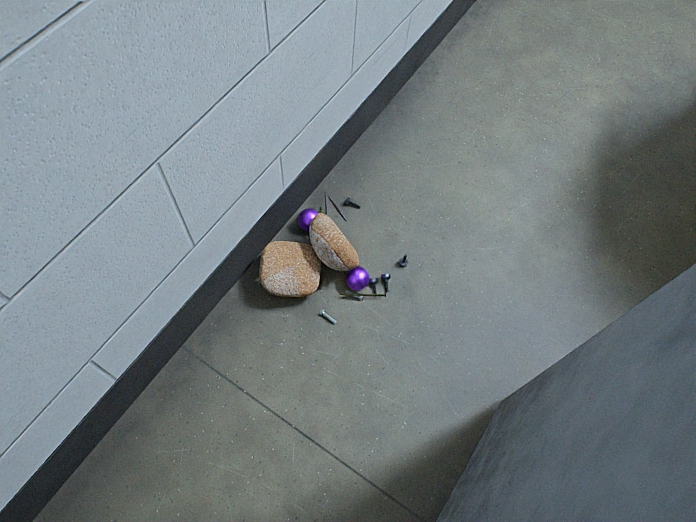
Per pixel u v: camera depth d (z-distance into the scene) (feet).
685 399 1.033
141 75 1.676
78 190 1.709
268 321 3.123
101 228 1.906
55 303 1.910
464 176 3.632
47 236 1.701
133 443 2.800
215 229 2.655
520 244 3.420
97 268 2.010
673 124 3.913
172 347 2.936
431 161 3.674
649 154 3.782
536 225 3.487
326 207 3.467
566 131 3.841
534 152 3.746
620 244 3.451
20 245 1.625
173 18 1.662
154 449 2.792
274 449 2.817
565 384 1.894
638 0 4.491
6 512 2.367
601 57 4.180
